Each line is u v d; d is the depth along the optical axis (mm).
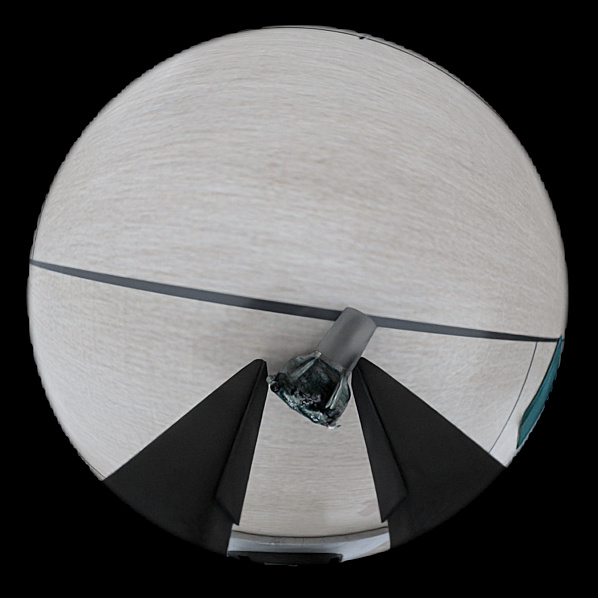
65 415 113
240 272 110
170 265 107
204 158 102
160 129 97
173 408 115
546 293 125
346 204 109
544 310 127
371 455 63
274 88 98
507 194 113
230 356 114
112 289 106
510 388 131
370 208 109
